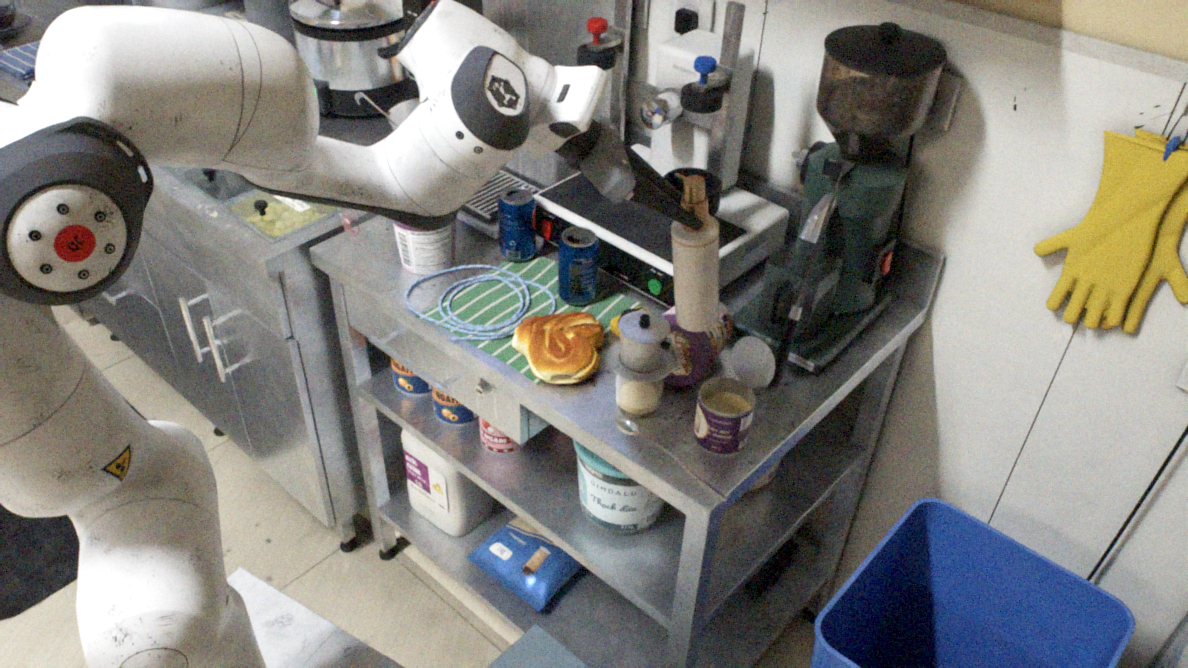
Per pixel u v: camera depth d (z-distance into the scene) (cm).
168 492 78.6
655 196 101.6
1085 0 121.9
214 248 180.5
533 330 142.0
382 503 207.6
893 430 174.7
